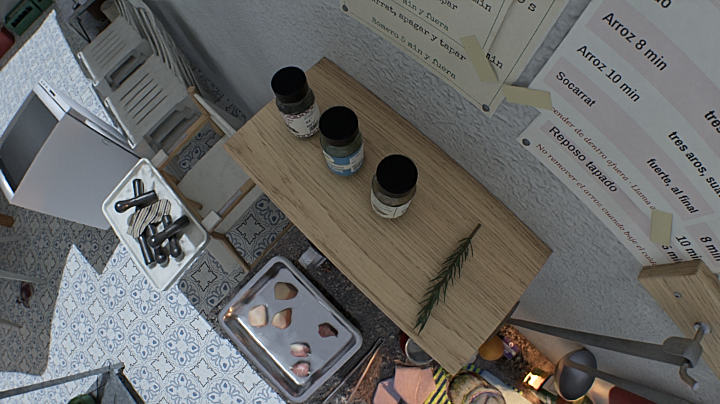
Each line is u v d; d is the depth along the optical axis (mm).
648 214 190
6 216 1790
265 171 401
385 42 313
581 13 140
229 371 1560
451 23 219
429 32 250
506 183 341
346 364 794
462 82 269
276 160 404
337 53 411
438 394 757
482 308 346
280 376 761
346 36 359
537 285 475
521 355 775
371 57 357
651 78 127
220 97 2017
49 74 2246
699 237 160
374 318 825
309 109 345
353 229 377
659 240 194
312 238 376
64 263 1749
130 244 992
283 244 887
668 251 195
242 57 833
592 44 144
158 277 960
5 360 1549
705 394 247
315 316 830
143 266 964
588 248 294
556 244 343
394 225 376
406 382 759
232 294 854
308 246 883
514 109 246
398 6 246
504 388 746
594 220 258
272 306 840
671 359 199
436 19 227
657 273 208
